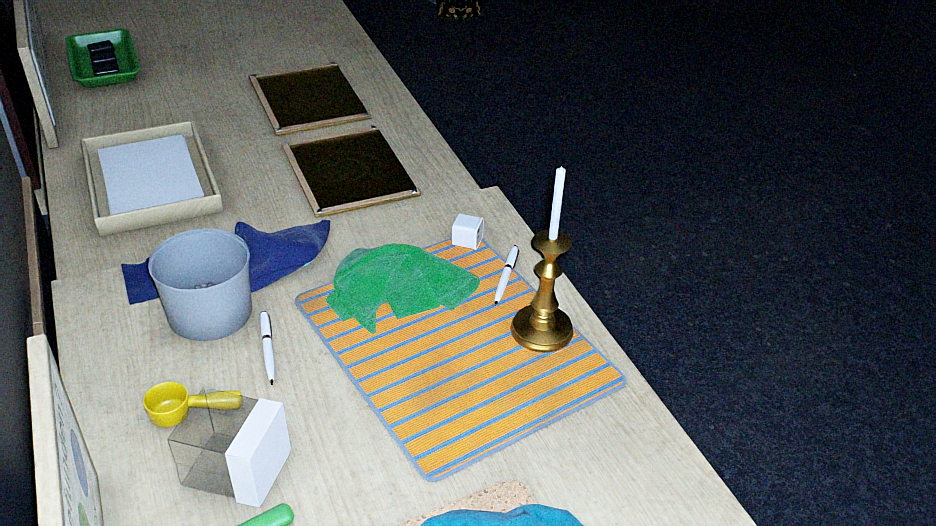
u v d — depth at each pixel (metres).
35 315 1.282
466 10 3.677
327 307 1.270
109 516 0.999
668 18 3.813
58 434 0.818
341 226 1.420
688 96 3.294
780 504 1.923
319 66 1.915
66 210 1.507
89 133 1.693
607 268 2.512
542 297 1.198
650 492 1.051
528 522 0.956
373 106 1.812
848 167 2.963
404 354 1.204
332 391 1.152
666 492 1.052
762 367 2.237
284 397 1.142
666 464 1.083
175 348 1.201
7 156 1.425
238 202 1.543
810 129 3.143
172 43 1.988
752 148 3.032
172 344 1.206
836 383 2.204
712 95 3.307
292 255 1.313
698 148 3.019
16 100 1.668
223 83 1.860
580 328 1.261
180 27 2.051
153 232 1.470
